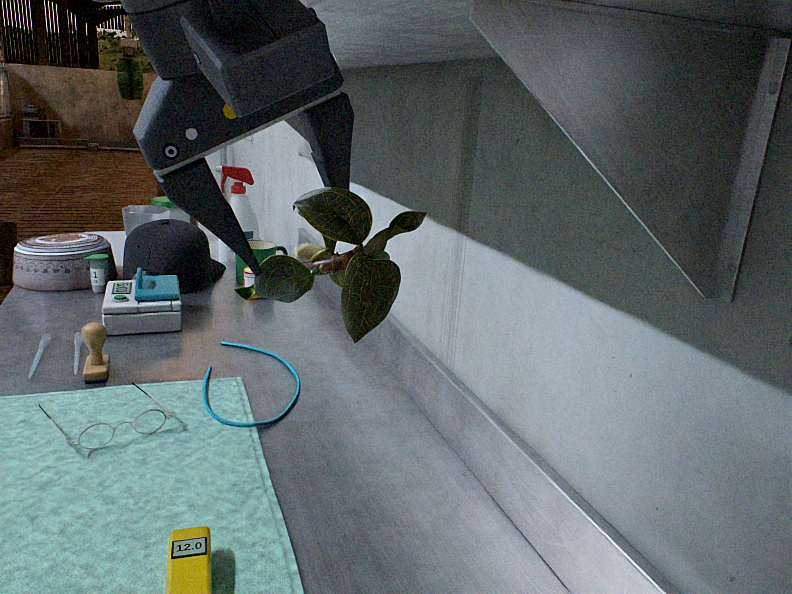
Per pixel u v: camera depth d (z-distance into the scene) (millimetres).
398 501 639
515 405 630
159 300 1035
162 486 630
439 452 734
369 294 387
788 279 349
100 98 12419
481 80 667
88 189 7746
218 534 568
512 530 607
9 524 562
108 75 12349
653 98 329
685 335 420
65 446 687
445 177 761
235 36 224
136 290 1040
